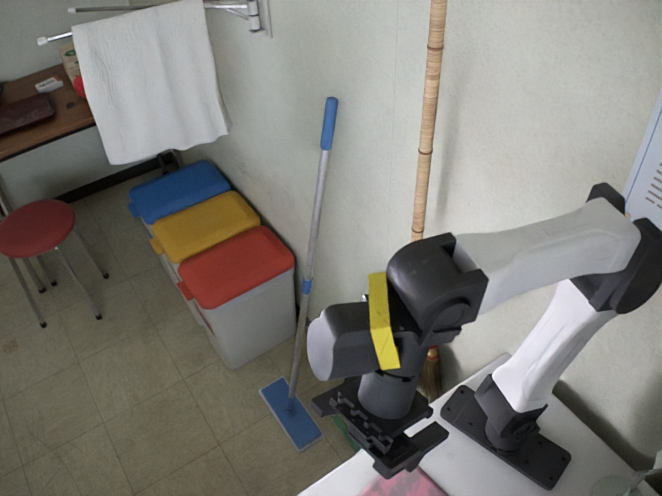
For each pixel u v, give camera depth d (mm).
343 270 1586
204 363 2058
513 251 502
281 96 1427
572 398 946
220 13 1531
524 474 815
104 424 1900
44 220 1984
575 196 751
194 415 1912
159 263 2432
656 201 642
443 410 887
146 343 2134
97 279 2381
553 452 829
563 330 651
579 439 852
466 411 884
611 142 664
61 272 2420
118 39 1179
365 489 812
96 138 2640
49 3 2164
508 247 506
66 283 2373
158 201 2053
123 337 2159
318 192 1315
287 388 1947
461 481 817
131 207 2069
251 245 1869
